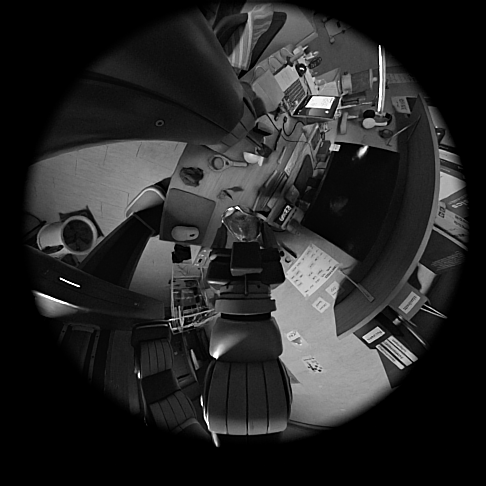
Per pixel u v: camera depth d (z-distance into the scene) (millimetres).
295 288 399
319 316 246
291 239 509
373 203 148
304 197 495
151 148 415
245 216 248
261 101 143
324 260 336
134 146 316
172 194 229
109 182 289
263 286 74
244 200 403
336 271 277
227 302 59
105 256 140
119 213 441
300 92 177
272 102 137
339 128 281
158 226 588
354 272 213
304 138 370
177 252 974
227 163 281
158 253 877
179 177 221
